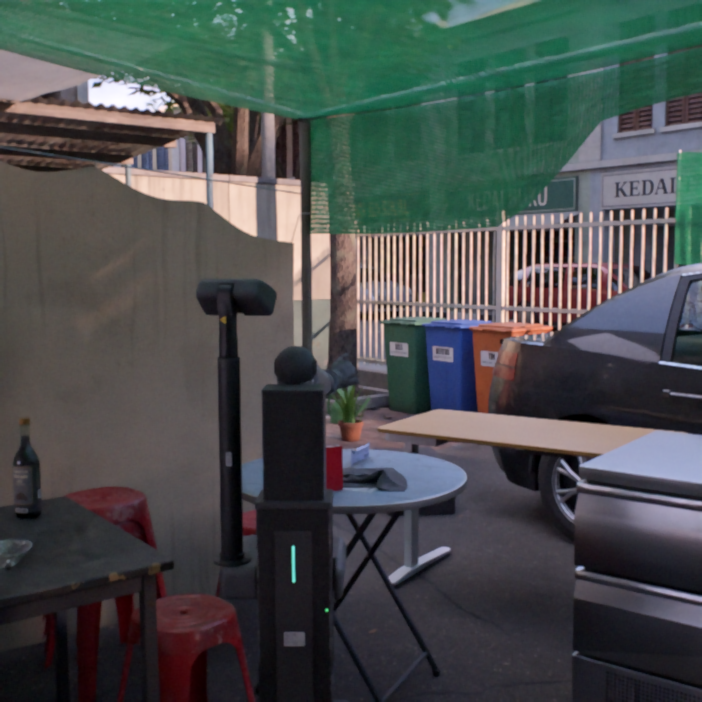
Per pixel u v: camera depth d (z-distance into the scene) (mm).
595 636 2658
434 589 3930
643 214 7253
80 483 3357
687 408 3976
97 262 3351
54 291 3256
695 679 2486
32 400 3232
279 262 3850
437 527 4860
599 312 4453
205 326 3645
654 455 2804
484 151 3094
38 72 4149
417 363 8455
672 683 2527
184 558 3685
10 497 3216
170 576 3642
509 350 4947
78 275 3307
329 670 1995
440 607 3726
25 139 6235
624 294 4378
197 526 3713
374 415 8484
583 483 2657
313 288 9892
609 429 3836
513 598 3820
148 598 2114
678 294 4142
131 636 2493
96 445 3392
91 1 2406
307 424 1957
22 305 3180
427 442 3835
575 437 3663
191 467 3671
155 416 3551
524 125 2949
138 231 3447
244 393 3774
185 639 2402
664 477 2516
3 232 3117
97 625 2948
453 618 3610
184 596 2661
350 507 2573
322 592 1978
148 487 3551
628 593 2604
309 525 1963
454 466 3070
